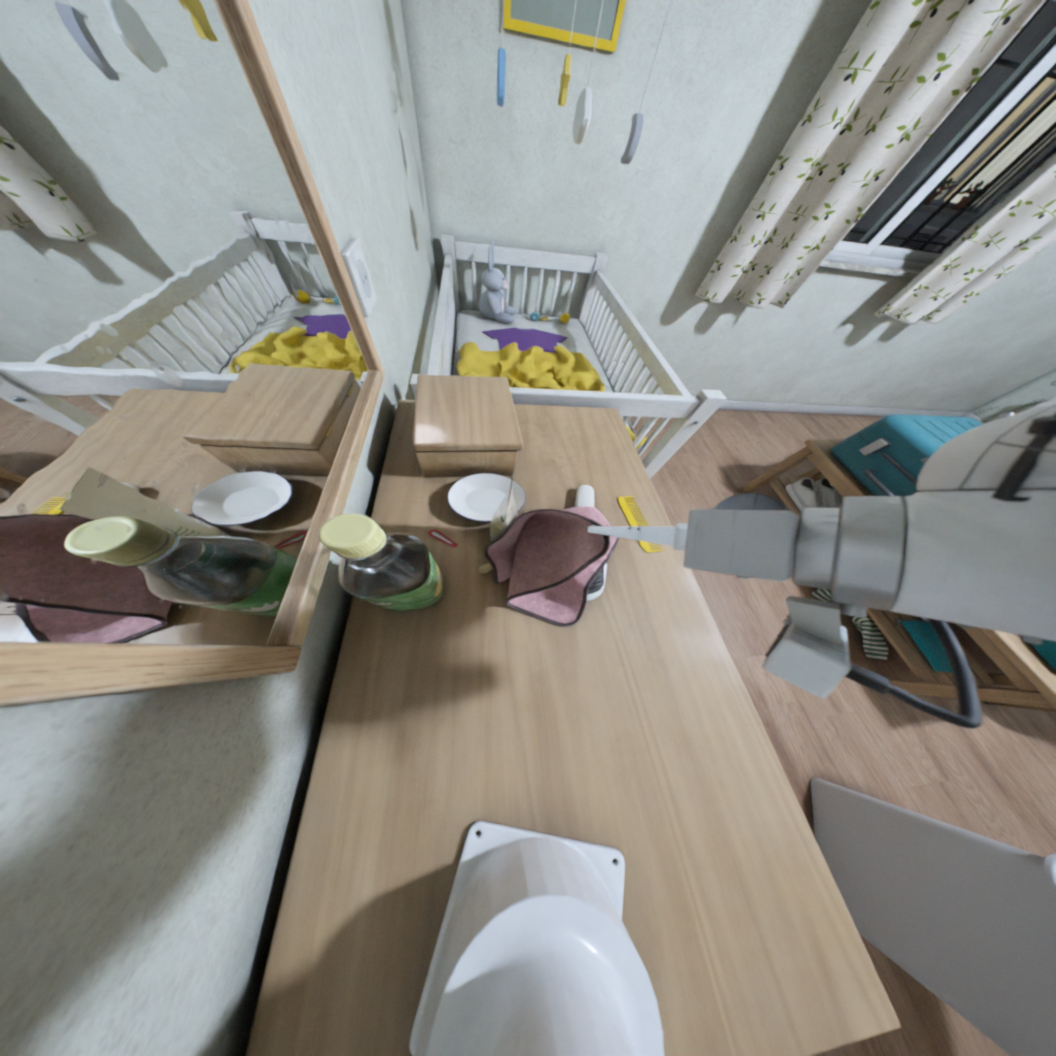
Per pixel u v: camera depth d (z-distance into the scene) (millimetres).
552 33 802
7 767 106
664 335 1641
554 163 1027
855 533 143
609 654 349
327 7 361
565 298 1430
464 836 251
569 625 360
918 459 1013
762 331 1659
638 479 524
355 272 404
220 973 187
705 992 219
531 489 484
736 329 1638
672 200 1135
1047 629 114
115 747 137
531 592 340
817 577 161
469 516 415
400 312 669
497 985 166
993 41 801
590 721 308
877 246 1358
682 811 275
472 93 886
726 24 813
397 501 442
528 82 876
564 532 353
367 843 243
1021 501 113
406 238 746
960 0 734
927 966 606
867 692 1133
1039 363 2015
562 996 152
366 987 205
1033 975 510
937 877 646
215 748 188
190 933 169
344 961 210
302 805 273
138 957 144
